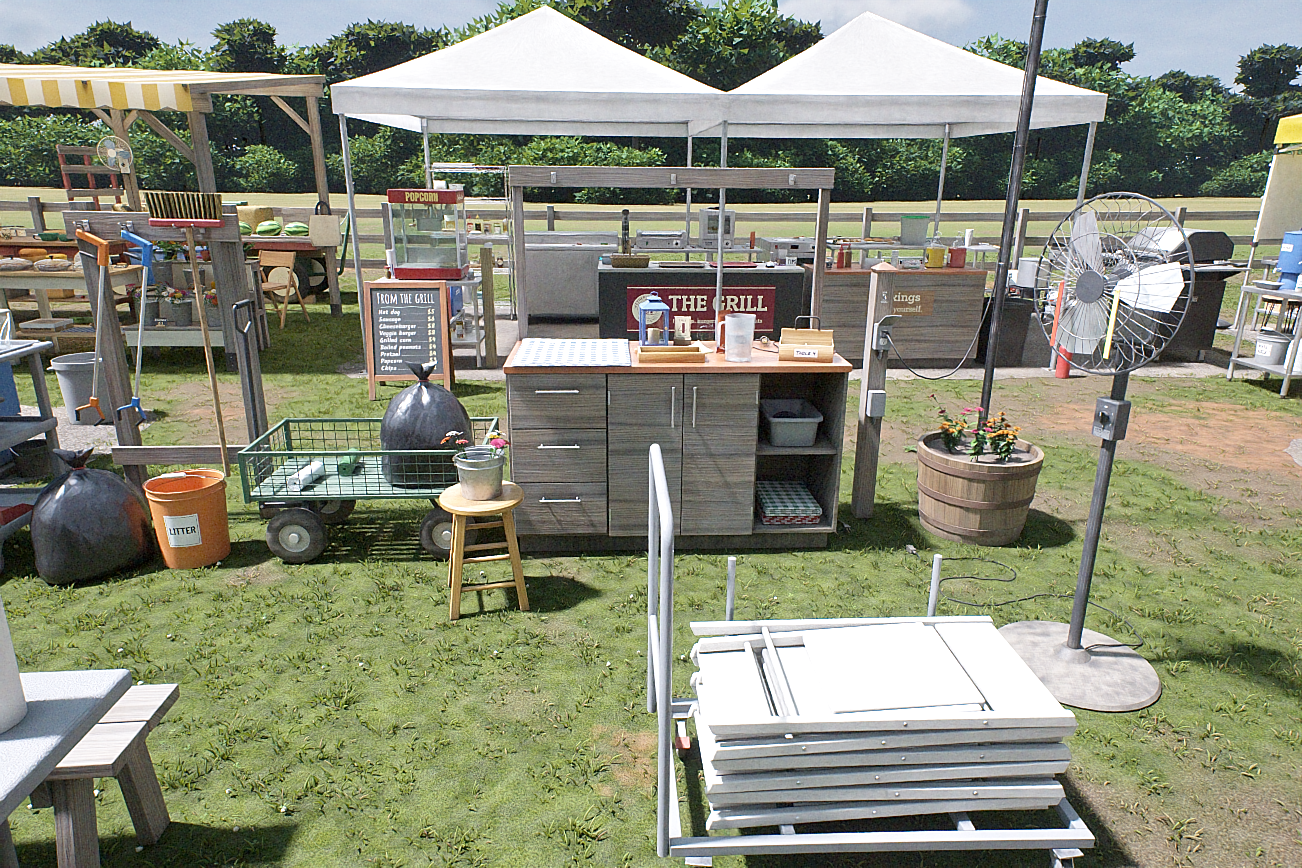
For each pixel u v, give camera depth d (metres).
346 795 2.324
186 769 2.444
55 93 6.272
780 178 3.825
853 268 7.423
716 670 2.253
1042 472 4.920
